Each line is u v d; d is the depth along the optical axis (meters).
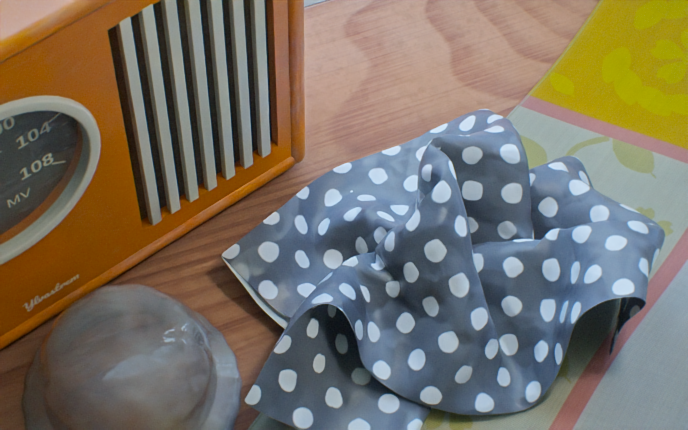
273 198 0.903
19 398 0.830
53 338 0.850
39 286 0.820
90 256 0.833
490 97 0.945
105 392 0.833
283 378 0.799
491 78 0.953
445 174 0.805
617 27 0.975
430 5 0.984
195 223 0.876
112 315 0.859
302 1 0.787
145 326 0.855
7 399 0.830
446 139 0.834
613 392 0.838
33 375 0.838
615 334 0.828
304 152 0.901
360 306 0.814
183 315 0.860
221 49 0.773
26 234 0.779
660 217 0.899
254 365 0.844
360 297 0.818
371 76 0.952
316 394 0.809
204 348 0.849
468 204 0.850
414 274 0.814
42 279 0.817
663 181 0.913
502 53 0.964
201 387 0.836
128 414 0.827
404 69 0.956
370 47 0.965
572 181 0.849
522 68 0.958
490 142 0.839
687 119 0.938
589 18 0.979
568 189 0.848
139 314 0.859
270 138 0.885
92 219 0.808
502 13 0.981
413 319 0.824
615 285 0.783
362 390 0.824
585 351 0.851
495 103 0.943
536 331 0.838
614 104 0.943
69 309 0.860
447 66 0.958
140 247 0.860
